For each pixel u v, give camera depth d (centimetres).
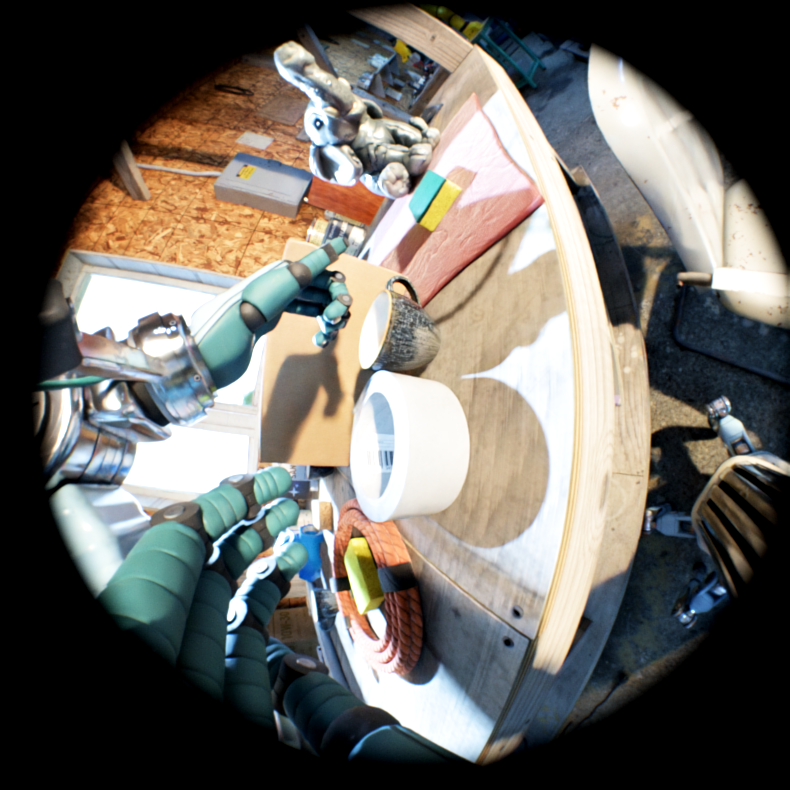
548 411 9.8
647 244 64.1
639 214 65.0
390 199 45.7
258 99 76.8
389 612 14.6
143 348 6.0
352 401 29.9
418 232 26.3
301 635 56.5
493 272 14.2
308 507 79.5
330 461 33.2
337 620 34.5
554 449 9.2
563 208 13.9
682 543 42.2
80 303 46.8
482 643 9.0
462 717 7.4
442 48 23.8
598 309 14.0
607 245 47.0
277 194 81.4
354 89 113.2
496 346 13.3
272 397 24.9
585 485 9.9
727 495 22.4
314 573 46.2
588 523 10.4
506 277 13.2
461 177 19.2
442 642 11.5
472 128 18.5
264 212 87.7
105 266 49.9
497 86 15.1
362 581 19.5
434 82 116.5
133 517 5.5
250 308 10.3
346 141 24.1
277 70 78.6
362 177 32.3
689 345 51.2
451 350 17.1
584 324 11.3
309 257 12.3
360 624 21.5
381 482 18.1
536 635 7.0
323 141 23.6
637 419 39.3
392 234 36.3
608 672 39.9
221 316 9.1
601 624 30.9
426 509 13.3
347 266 21.8
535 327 11.0
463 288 16.9
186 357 7.6
